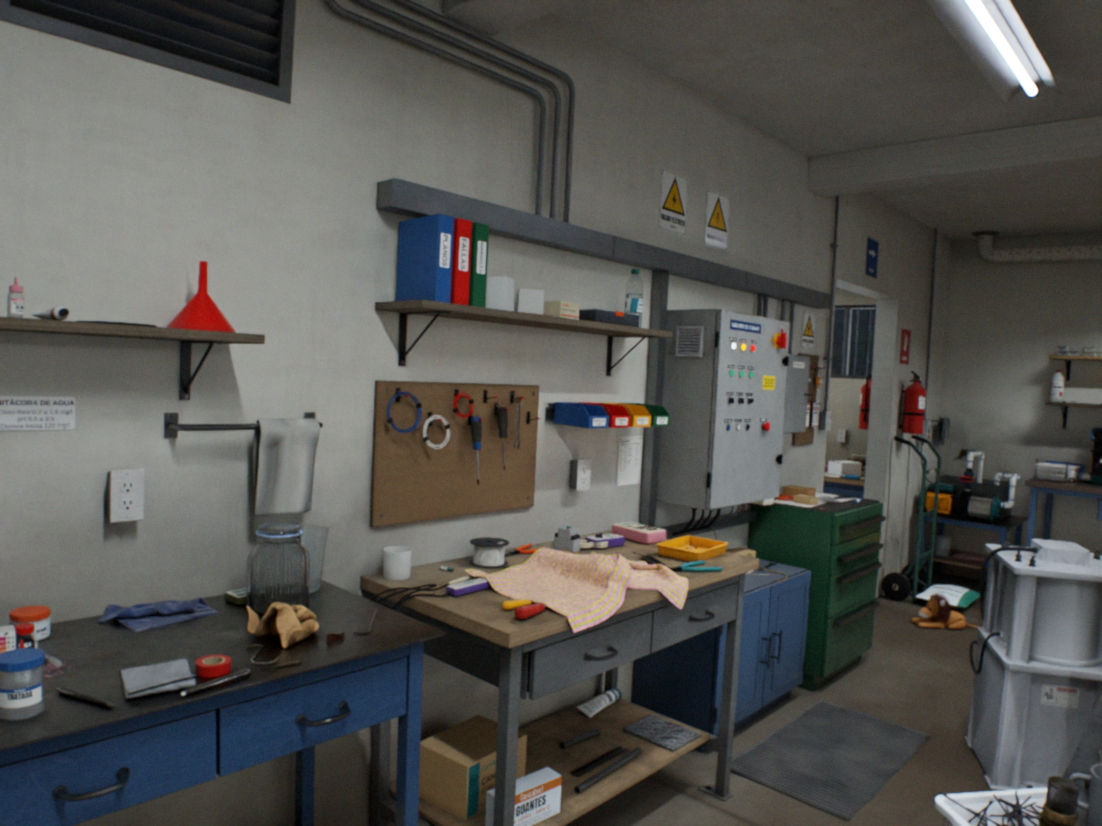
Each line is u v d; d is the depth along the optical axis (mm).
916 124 3460
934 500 5428
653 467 3113
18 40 1478
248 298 1881
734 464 3153
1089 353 5323
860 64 2850
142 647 1488
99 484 1658
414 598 2001
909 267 5349
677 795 2656
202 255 1790
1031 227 5396
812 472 4368
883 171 3802
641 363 3091
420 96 2213
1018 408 5734
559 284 2705
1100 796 1006
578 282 2778
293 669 1430
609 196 2873
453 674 2465
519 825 2045
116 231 1647
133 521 1716
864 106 3282
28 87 1499
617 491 3033
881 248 4930
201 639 1553
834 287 4421
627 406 2795
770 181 3777
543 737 2600
